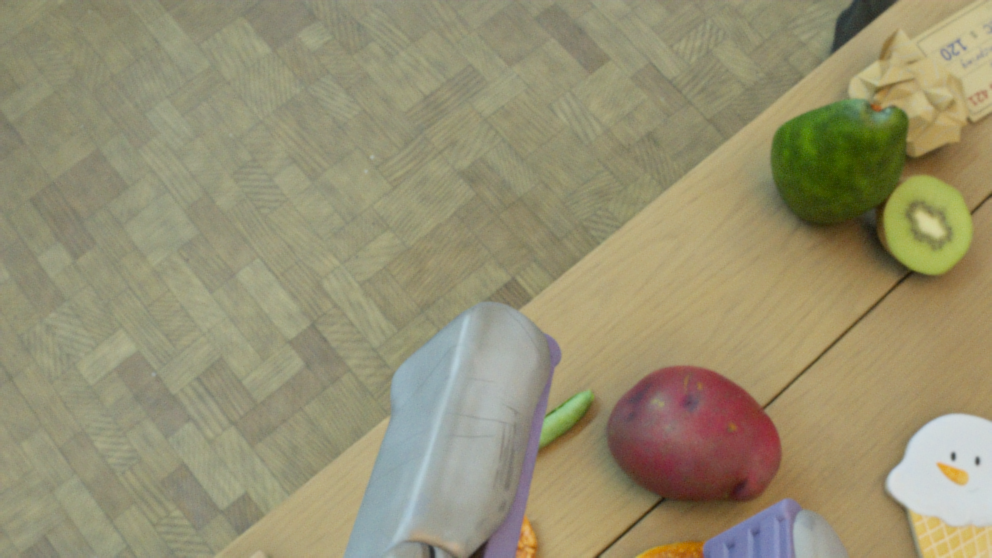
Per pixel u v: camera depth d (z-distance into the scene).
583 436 0.618
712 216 0.660
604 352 0.633
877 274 0.652
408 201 1.467
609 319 0.639
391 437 0.121
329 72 1.523
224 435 1.366
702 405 0.556
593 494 0.609
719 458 0.550
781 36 1.559
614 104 1.518
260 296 1.423
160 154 1.480
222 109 1.503
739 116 1.518
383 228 1.455
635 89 1.526
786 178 0.615
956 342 0.640
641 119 1.512
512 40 1.545
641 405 0.565
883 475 0.615
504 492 0.112
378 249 1.446
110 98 1.505
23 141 1.483
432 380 0.122
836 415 0.625
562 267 1.444
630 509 0.607
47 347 1.394
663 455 0.550
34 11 1.546
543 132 1.502
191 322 1.410
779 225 0.660
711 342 0.637
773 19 1.567
